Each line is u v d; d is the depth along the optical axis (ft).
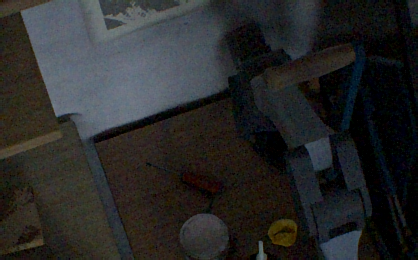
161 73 6.348
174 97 6.613
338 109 5.091
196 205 6.378
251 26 5.618
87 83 6.189
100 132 6.672
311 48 6.653
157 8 5.794
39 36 5.688
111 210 7.573
